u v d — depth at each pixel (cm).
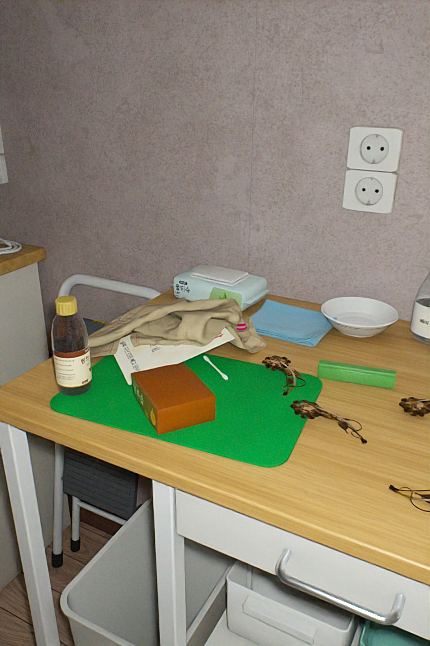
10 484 68.6
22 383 66.7
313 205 85.7
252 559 53.3
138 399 61.7
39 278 120.5
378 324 81.4
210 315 68.1
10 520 124.7
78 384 62.8
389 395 64.9
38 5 95.9
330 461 53.9
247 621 71.4
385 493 49.9
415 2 69.9
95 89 96.6
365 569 47.1
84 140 101.6
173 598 61.2
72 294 117.5
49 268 117.9
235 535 53.2
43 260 117.9
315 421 60.0
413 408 61.4
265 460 53.4
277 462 53.2
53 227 113.1
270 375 68.3
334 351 75.0
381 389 66.2
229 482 51.0
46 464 131.8
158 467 52.9
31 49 99.9
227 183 91.2
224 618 75.9
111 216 105.0
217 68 85.0
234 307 71.7
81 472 119.6
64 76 98.6
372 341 77.9
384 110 76.1
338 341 77.8
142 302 109.1
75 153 103.6
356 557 47.1
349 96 77.6
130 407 61.6
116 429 58.4
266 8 78.5
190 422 58.1
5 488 121.2
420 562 42.9
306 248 88.8
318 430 58.5
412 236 80.4
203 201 94.5
